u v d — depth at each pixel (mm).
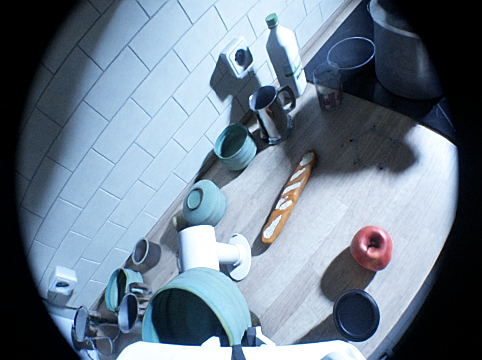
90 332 488
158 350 148
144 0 380
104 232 571
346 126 493
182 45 470
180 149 599
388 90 465
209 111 598
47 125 375
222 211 561
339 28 662
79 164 453
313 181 476
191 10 443
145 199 606
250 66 607
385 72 435
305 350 146
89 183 486
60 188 446
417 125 398
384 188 387
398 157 396
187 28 458
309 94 605
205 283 209
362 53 560
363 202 398
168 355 143
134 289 550
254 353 147
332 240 399
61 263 524
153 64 453
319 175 475
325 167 476
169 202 665
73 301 603
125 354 138
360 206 398
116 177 523
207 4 455
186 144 603
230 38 530
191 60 500
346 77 552
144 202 609
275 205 500
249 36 558
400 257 322
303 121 571
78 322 508
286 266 423
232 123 667
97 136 451
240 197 566
